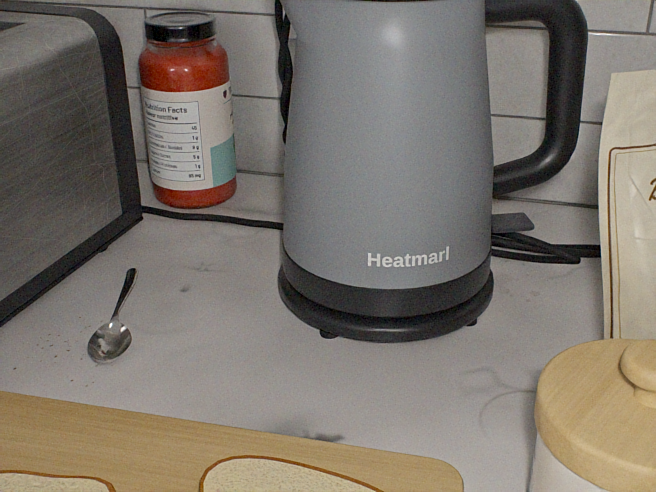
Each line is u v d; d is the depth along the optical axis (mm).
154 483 432
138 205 721
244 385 532
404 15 482
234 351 566
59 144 608
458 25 496
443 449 477
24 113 568
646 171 415
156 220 752
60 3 821
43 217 604
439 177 520
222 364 553
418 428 493
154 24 705
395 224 527
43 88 582
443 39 493
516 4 536
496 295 629
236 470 422
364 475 436
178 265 676
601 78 712
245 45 787
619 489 326
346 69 500
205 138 739
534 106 738
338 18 493
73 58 608
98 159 656
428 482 431
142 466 444
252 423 499
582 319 598
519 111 744
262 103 809
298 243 570
